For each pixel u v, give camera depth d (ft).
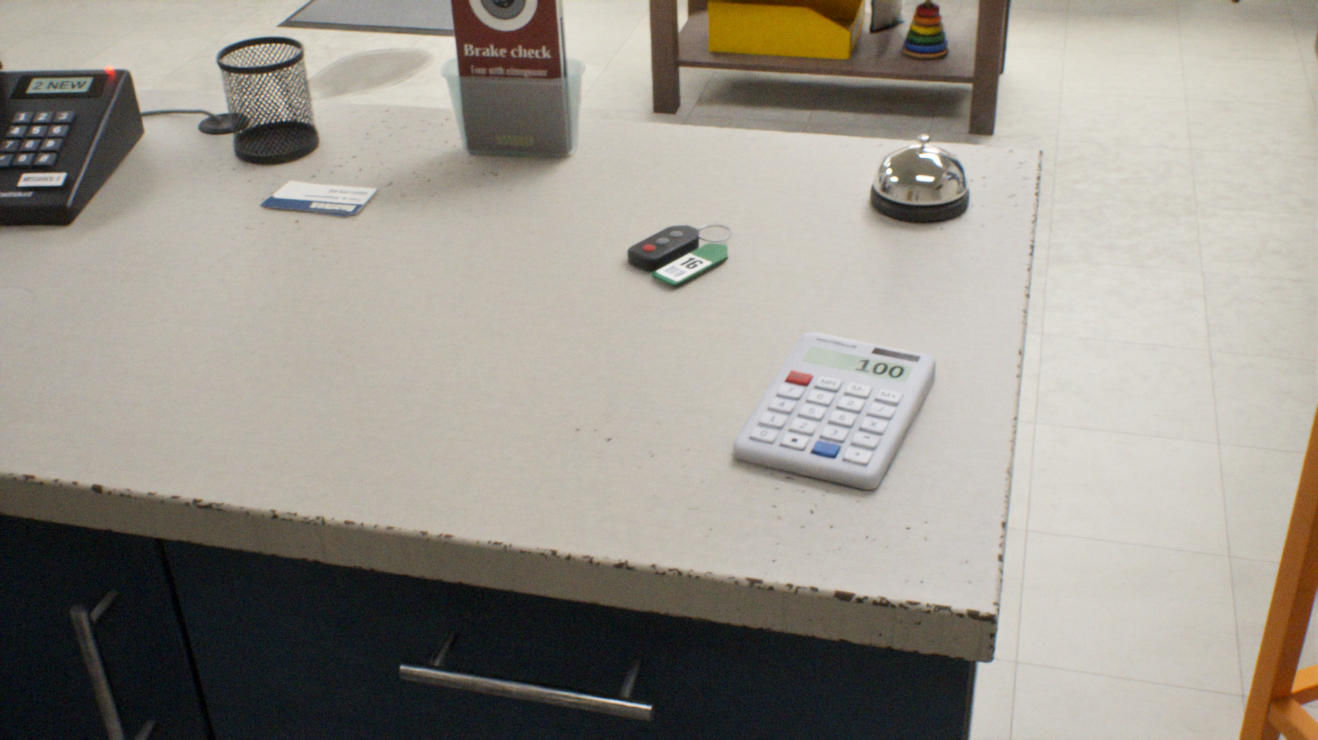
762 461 3.252
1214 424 8.620
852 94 12.929
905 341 3.670
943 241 4.093
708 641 3.108
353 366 3.685
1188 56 13.317
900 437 3.282
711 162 4.585
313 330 3.840
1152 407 8.790
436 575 3.167
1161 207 10.909
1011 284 3.880
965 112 12.500
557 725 3.364
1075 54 13.475
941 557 2.984
